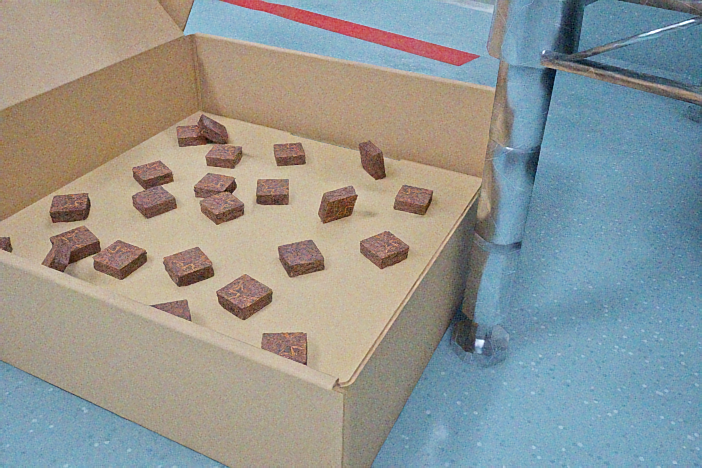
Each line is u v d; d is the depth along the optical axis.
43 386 0.331
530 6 0.249
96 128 0.510
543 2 0.247
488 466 0.297
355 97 0.538
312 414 0.247
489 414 0.323
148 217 0.460
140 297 0.388
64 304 0.288
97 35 0.510
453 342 0.357
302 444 0.259
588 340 0.369
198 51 0.587
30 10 0.478
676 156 0.568
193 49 0.590
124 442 0.304
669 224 0.474
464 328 0.361
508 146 0.286
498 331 0.360
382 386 0.276
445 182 0.515
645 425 0.319
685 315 0.389
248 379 0.254
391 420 0.307
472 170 0.523
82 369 0.309
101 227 0.450
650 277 0.420
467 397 0.332
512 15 0.255
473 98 0.493
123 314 0.271
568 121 0.625
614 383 0.342
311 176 0.518
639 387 0.340
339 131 0.561
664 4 0.219
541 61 0.255
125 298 0.273
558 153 0.567
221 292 0.380
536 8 0.249
